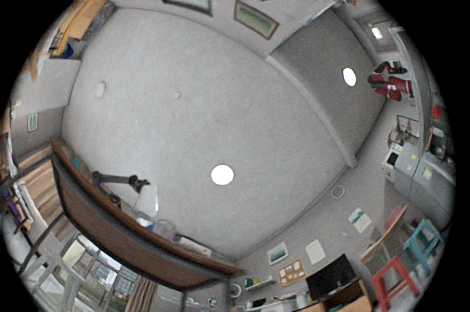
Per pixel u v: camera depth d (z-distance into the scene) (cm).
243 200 231.0
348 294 69.5
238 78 145.2
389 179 91.4
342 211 163.6
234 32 98.1
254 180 212.9
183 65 135.0
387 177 95.1
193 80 146.2
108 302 78.2
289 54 121.6
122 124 169.0
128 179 69.6
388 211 82.6
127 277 140.7
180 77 143.2
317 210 214.3
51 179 100.6
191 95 156.0
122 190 229.1
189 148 190.4
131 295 108.1
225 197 228.4
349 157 165.7
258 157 195.3
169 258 37.4
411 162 41.6
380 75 37.0
